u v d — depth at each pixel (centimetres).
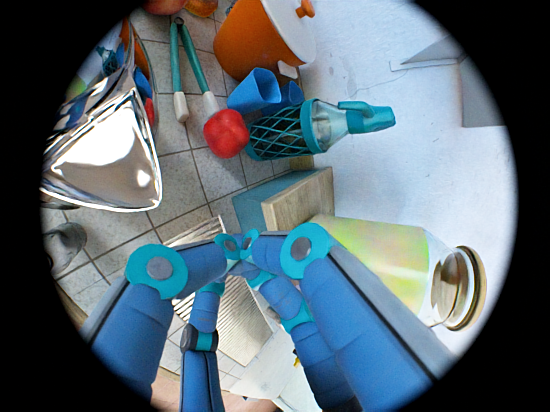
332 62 25.8
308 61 19.6
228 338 28.4
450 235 22.8
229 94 24.7
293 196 22.1
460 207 20.0
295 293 5.7
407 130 23.0
